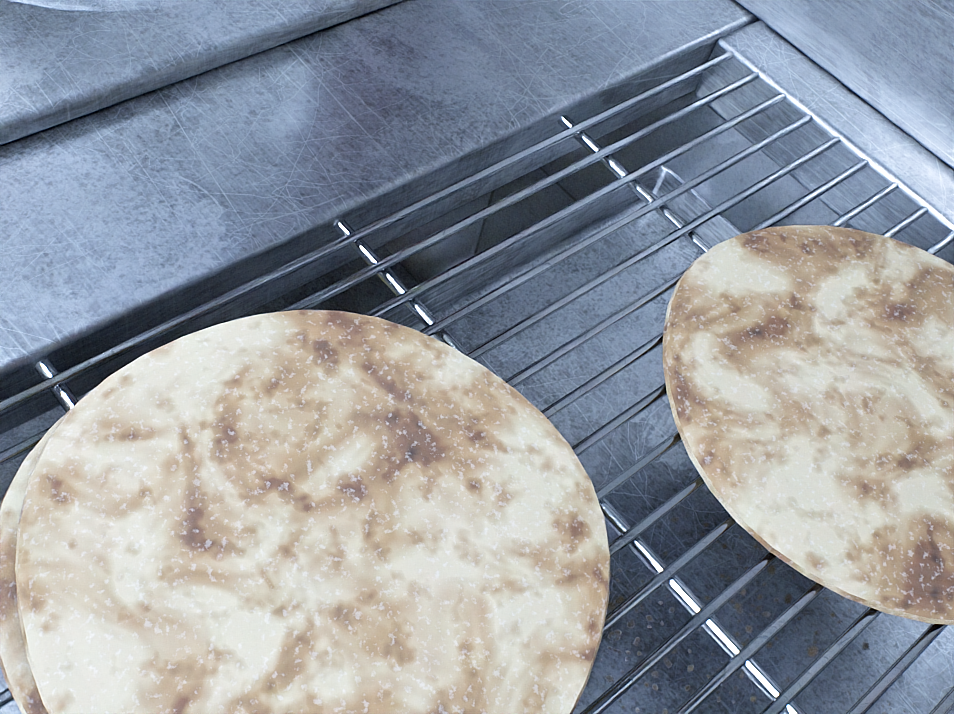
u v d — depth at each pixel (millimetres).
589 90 518
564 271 578
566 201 798
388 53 507
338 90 486
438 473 363
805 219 637
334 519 346
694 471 517
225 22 482
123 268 407
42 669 305
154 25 472
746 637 470
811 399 421
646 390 541
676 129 683
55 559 324
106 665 308
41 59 447
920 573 384
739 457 399
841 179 514
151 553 329
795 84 550
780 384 423
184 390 365
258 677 313
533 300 562
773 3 565
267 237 429
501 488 364
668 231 610
